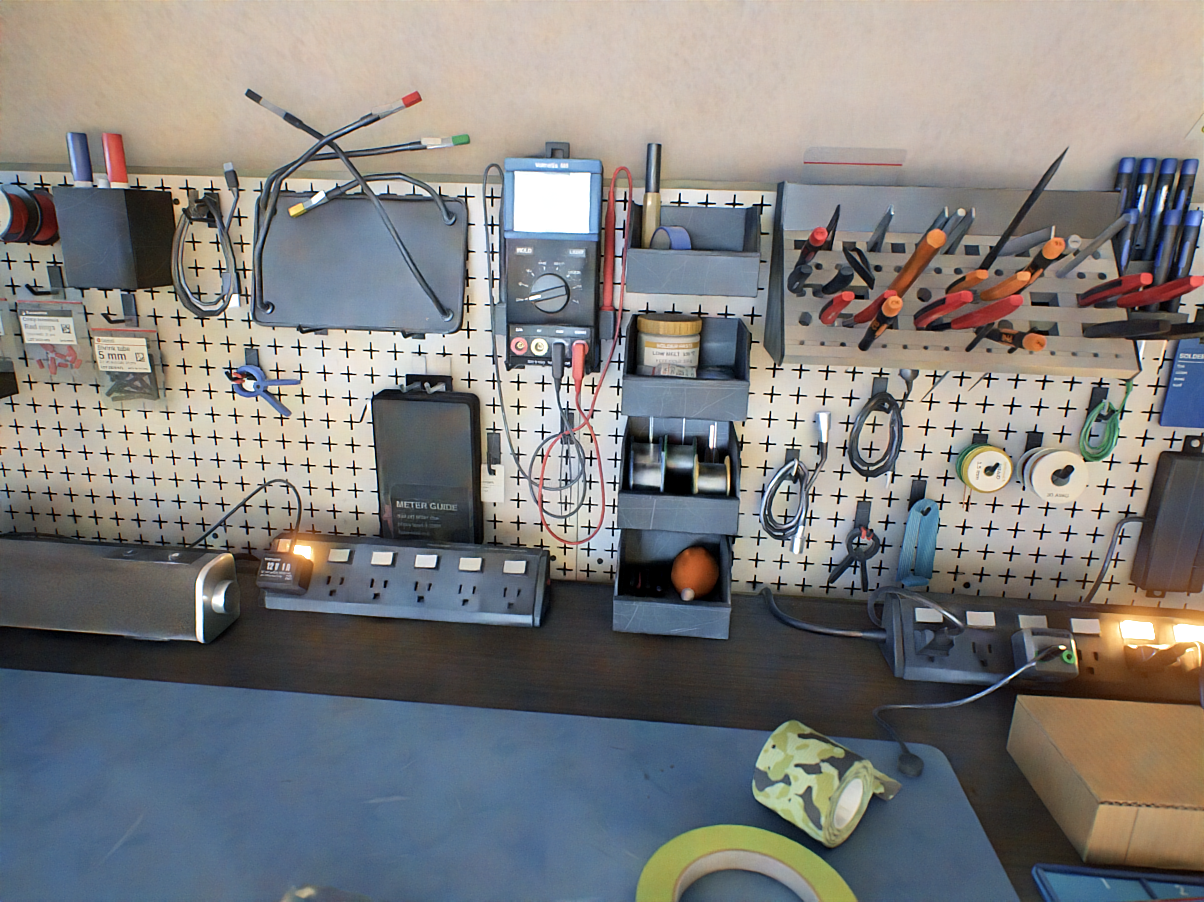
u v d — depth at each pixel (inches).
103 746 20.91
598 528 30.71
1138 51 23.34
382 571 28.60
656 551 32.21
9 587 26.01
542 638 27.23
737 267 24.00
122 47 26.20
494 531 32.78
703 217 28.42
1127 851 17.98
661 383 25.21
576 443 29.92
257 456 32.83
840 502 31.05
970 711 23.80
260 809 18.86
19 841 17.68
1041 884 17.36
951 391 29.46
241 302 31.05
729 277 24.11
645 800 19.56
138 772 19.98
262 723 22.07
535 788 19.86
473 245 29.60
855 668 25.96
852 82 25.03
